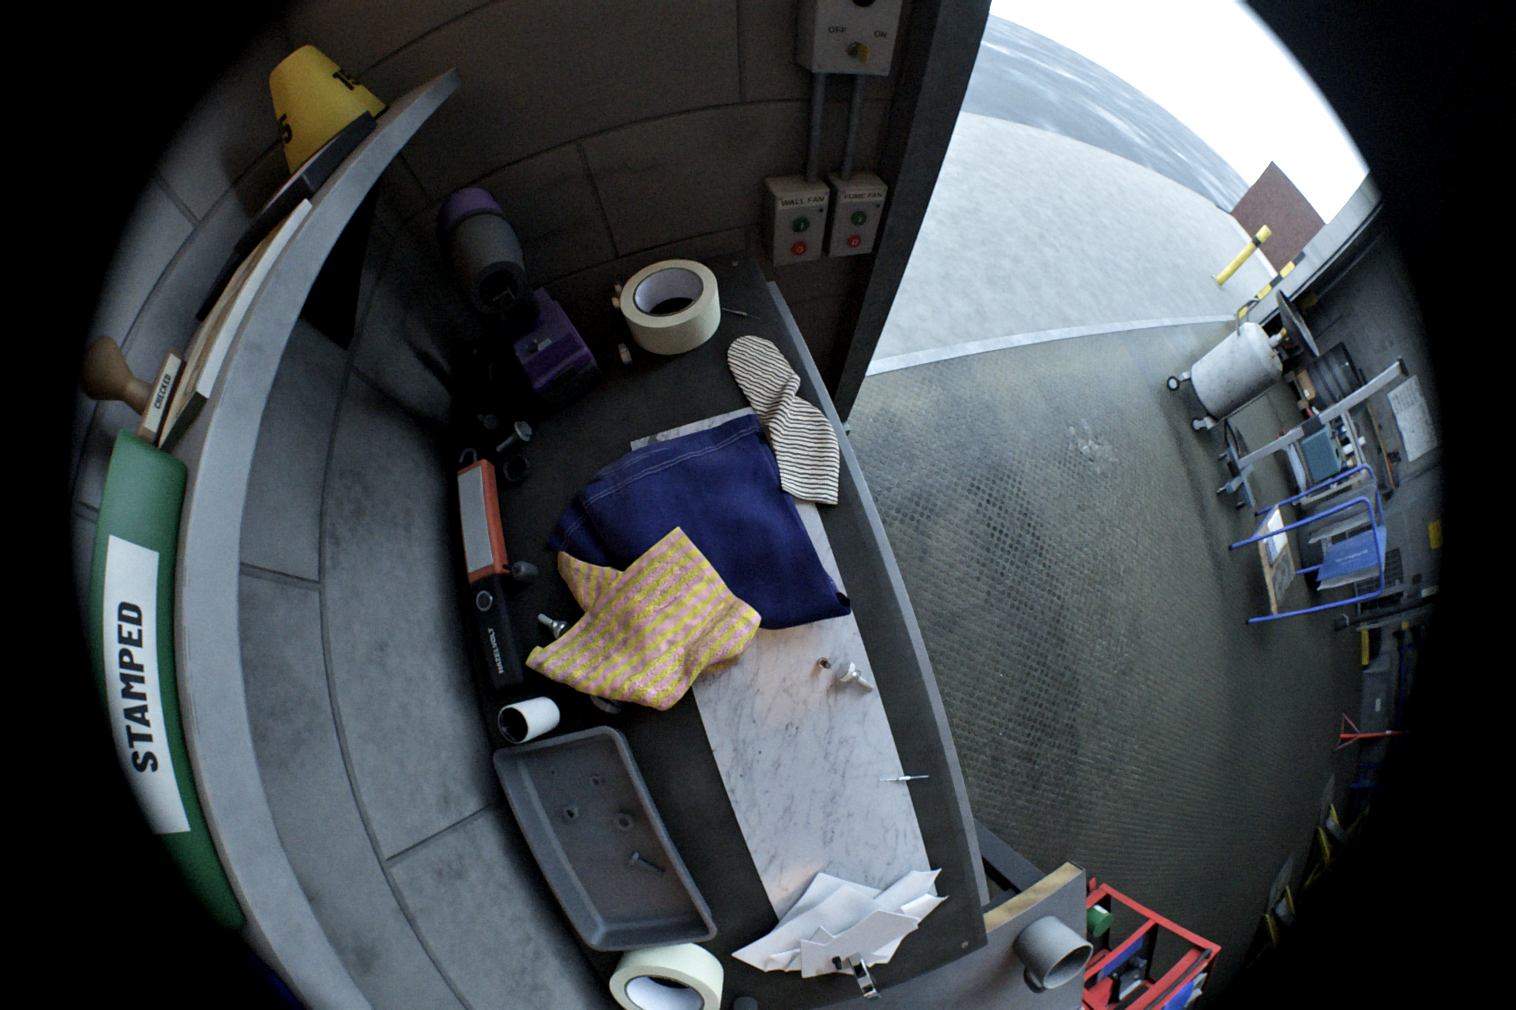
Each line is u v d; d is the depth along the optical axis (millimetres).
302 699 140
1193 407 1557
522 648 340
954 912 255
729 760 322
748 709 338
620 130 371
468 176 336
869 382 1535
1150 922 403
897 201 534
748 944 253
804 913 248
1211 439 1492
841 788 312
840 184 503
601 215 488
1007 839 984
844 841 294
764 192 528
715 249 625
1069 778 1039
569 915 233
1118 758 1036
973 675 1197
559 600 368
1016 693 1167
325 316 214
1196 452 1461
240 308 52
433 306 427
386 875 126
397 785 191
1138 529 1337
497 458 416
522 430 403
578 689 318
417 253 380
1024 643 1221
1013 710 1148
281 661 133
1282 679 970
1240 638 1119
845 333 925
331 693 169
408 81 175
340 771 144
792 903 271
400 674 254
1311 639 994
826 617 331
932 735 329
